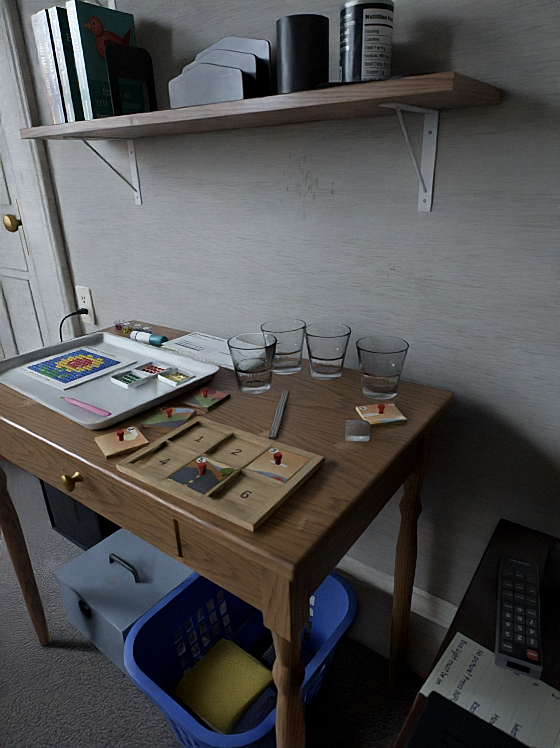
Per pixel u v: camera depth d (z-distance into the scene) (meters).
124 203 1.237
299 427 0.754
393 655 1.082
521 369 0.800
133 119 0.837
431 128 0.757
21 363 1.029
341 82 0.684
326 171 0.886
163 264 1.227
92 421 0.746
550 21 0.634
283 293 1.035
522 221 0.729
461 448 0.911
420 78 0.556
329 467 0.652
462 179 0.758
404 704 1.092
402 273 0.866
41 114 1.314
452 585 1.028
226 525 0.553
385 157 0.816
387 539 1.092
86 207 1.333
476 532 0.952
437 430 0.928
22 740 1.048
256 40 0.835
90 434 0.754
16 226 1.550
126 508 0.721
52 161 1.354
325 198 0.905
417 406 0.807
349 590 1.076
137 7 1.012
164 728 1.061
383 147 0.813
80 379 0.936
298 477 0.616
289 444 0.709
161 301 1.279
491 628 0.619
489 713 0.523
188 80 0.851
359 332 0.958
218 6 0.904
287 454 0.666
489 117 0.710
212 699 0.968
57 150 1.325
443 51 0.716
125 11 1.034
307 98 0.643
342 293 0.951
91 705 1.112
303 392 0.870
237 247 1.068
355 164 0.850
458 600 1.032
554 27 0.634
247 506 0.576
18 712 1.102
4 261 1.767
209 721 0.937
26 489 1.883
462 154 0.747
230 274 1.106
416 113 0.766
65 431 0.766
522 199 0.720
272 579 0.557
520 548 0.744
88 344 1.135
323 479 0.628
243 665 1.032
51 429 0.773
